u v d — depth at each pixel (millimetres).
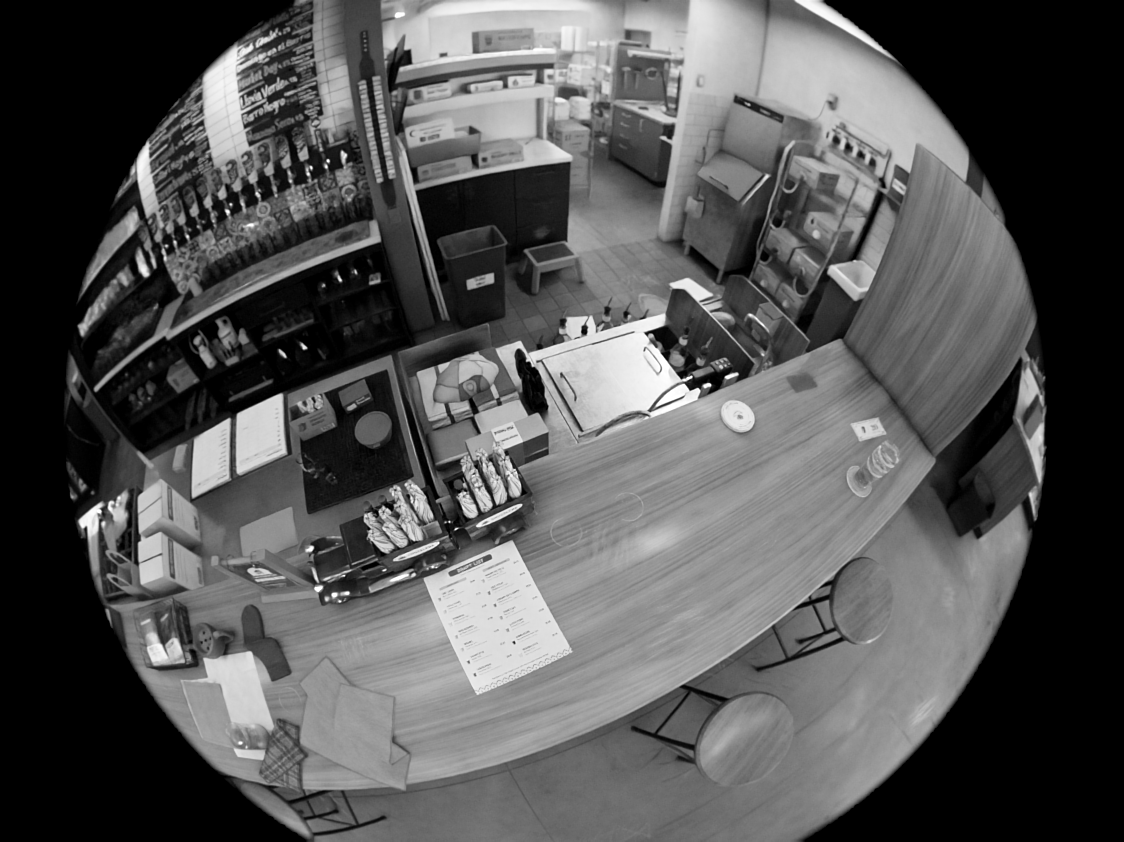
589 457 1002
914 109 1142
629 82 3971
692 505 928
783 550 853
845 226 2232
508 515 827
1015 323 468
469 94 2217
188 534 879
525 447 1215
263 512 1036
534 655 730
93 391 1388
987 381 664
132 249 1258
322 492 1084
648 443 1028
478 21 4187
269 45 894
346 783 506
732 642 734
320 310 2155
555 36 2795
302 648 690
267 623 709
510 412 1406
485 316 2782
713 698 1079
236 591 740
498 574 830
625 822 1104
